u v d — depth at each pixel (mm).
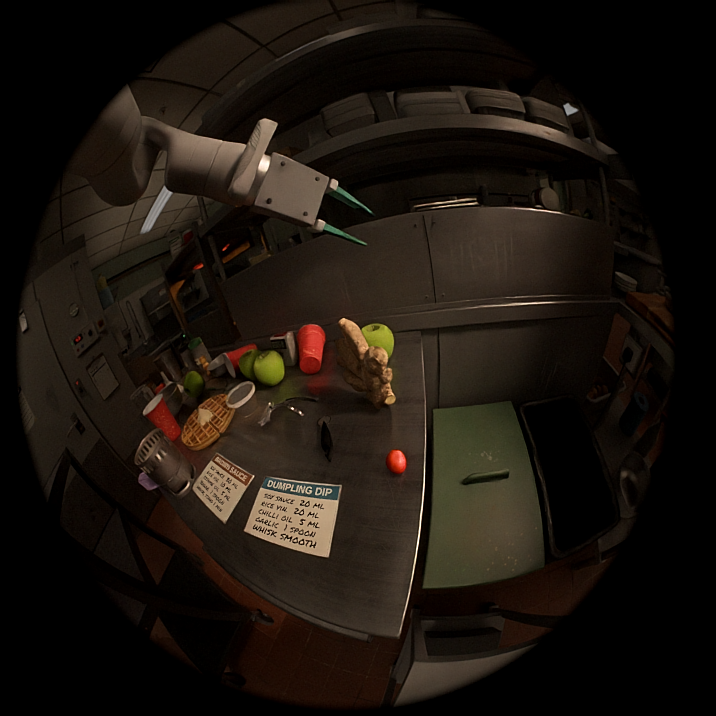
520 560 157
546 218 245
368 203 2500
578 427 316
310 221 231
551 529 165
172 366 701
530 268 328
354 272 485
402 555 138
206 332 852
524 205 1518
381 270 463
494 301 407
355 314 544
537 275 326
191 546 707
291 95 346
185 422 438
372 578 124
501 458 375
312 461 274
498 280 379
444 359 534
